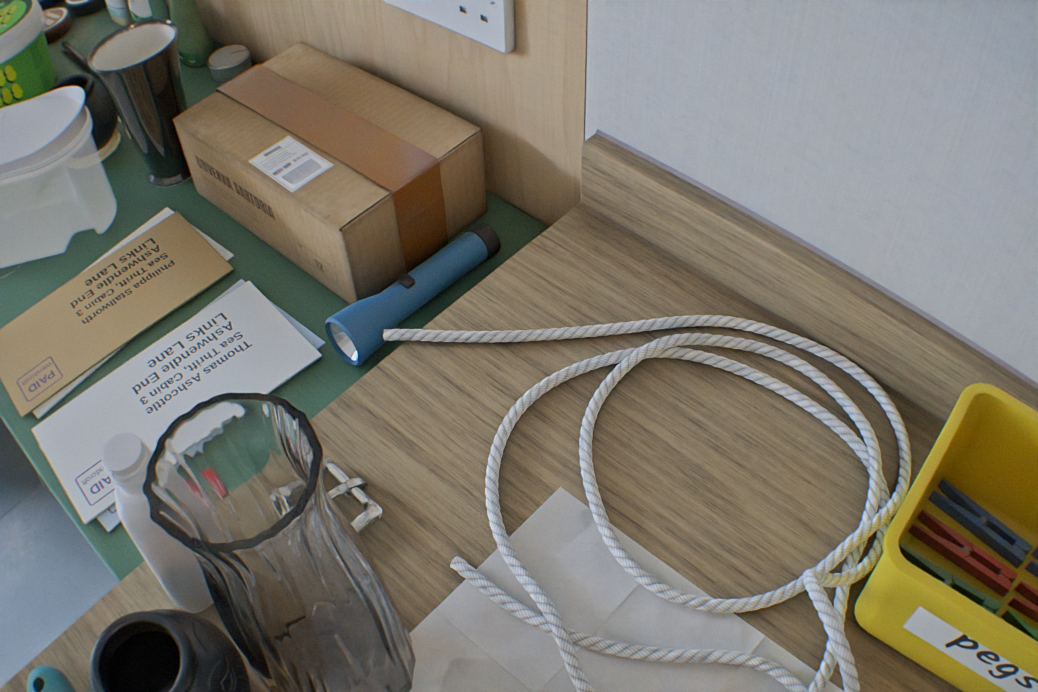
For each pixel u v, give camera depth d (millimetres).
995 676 404
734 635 472
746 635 472
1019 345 492
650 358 593
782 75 502
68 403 645
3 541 1502
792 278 577
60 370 666
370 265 682
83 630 472
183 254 744
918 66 432
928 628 418
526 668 464
